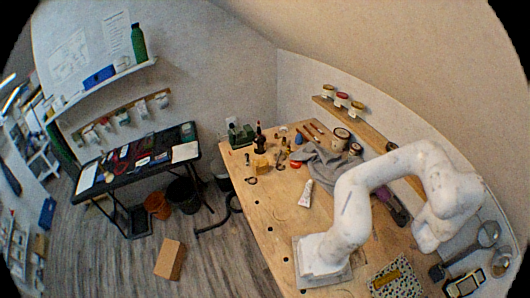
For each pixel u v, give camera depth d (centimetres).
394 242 48.8
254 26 89.9
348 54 50.0
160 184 157.5
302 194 65.0
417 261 40.9
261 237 55.6
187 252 126.6
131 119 105.5
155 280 105.0
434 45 14.8
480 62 6.8
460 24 5.8
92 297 73.0
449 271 32.2
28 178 84.6
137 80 90.4
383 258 45.5
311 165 75.8
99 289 82.7
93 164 97.6
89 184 82.9
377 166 31.3
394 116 54.6
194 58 99.9
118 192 138.2
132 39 62.2
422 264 39.4
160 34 77.7
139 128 113.4
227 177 154.4
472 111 15.8
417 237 32.2
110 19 51.0
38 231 83.2
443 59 15.3
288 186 70.3
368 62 44.1
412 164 26.4
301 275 42.6
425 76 24.8
